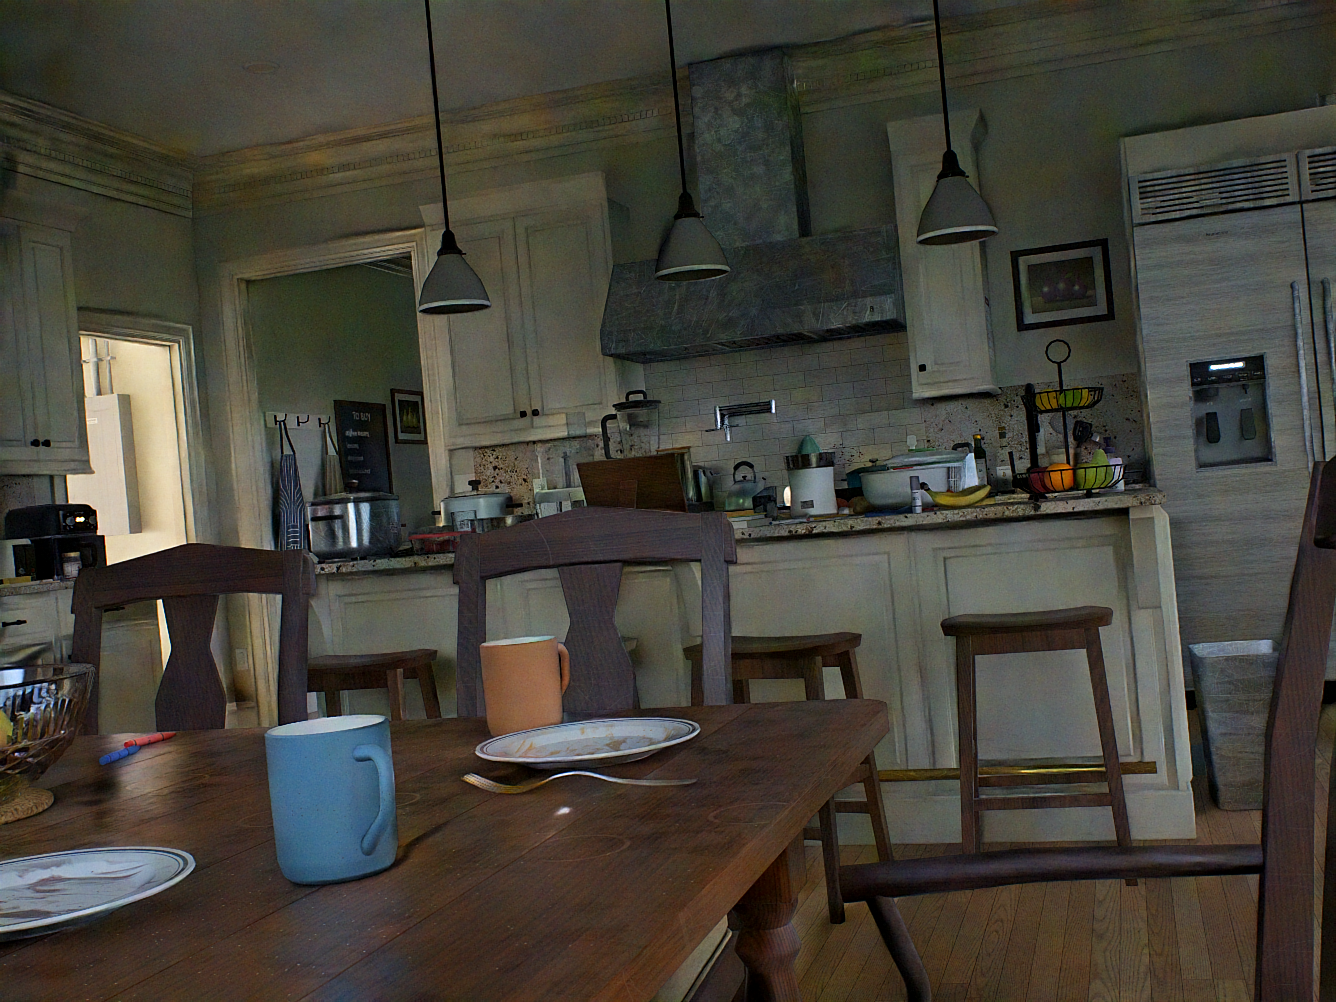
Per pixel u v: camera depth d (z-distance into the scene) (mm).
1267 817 1145
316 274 8953
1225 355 5594
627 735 1408
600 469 4103
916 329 6299
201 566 2261
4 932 833
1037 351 6482
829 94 6713
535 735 1412
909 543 4044
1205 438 5737
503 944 773
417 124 7107
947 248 6253
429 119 7074
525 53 6255
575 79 6691
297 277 8739
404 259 9986
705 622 1966
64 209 6252
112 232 7141
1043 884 3513
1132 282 5758
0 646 5380
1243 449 5697
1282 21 6132
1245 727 4049
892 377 6665
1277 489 5550
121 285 7171
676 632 4243
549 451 7168
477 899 871
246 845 1091
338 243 7497
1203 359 5617
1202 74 6249
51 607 5651
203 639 2246
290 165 7503
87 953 830
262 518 7713
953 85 6550
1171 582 3868
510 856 976
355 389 9287
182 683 2246
